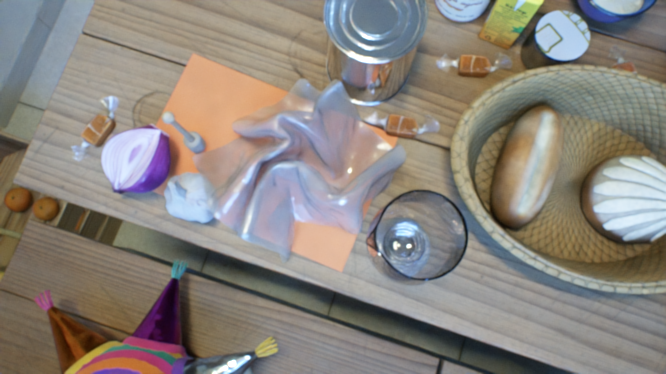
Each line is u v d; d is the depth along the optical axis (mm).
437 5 611
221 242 571
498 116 566
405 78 579
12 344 831
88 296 845
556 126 544
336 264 564
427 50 613
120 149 536
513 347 550
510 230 567
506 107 561
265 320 837
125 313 840
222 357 701
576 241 565
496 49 613
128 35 616
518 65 609
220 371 686
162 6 623
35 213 1283
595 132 588
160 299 760
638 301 559
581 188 569
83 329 732
